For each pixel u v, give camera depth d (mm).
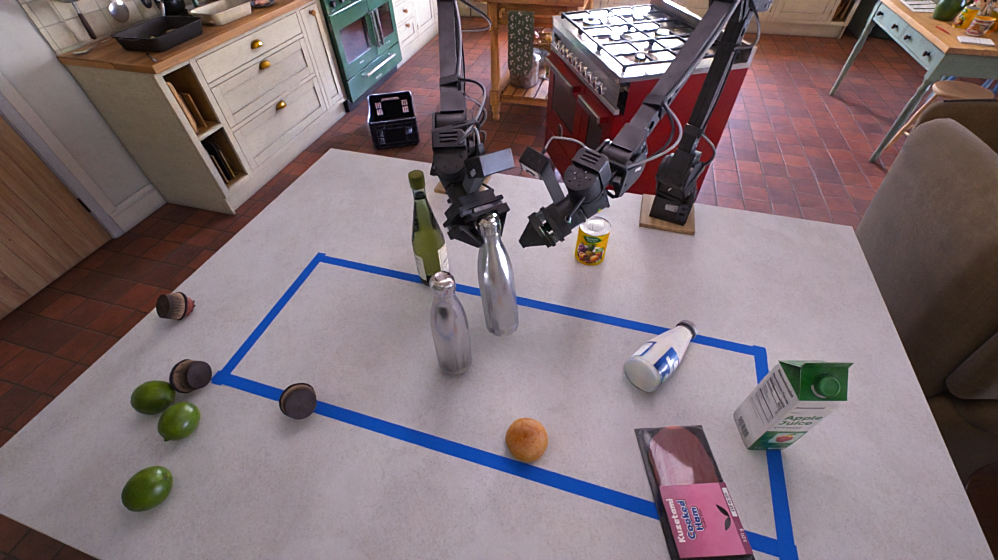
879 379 825
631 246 1106
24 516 691
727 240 1113
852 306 951
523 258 1085
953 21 2620
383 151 3154
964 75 2425
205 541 660
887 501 676
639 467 721
